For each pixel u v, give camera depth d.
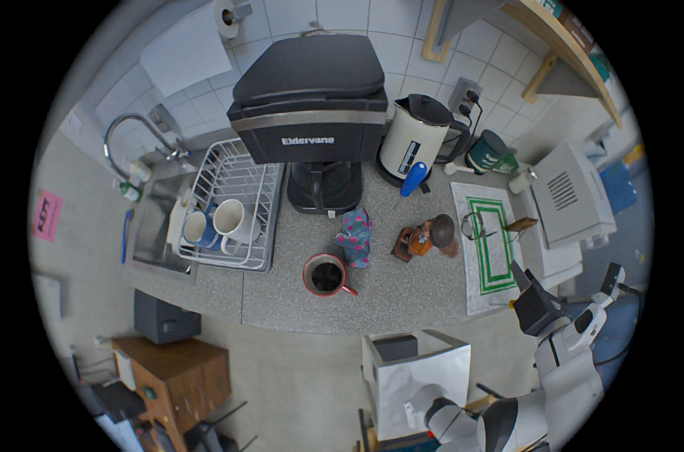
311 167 0.309
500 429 0.070
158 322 0.684
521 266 0.400
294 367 1.053
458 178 0.505
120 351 0.356
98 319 0.335
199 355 0.817
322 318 0.381
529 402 0.077
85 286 0.298
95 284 0.385
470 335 1.093
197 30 0.130
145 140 0.438
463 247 0.428
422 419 0.322
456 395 0.408
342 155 0.255
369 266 0.420
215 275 0.407
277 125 0.195
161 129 0.389
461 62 0.273
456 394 0.409
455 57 0.266
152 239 0.519
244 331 1.132
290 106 0.170
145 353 0.506
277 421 0.858
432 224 0.277
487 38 0.181
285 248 0.434
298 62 0.175
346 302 0.393
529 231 0.444
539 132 0.380
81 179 0.288
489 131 0.415
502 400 0.115
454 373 0.445
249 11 0.167
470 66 0.275
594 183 0.211
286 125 0.197
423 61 0.302
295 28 0.237
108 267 0.520
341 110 0.177
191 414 0.435
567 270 0.375
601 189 0.209
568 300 0.948
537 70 0.179
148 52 0.113
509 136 0.457
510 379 0.863
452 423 0.226
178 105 0.359
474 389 0.900
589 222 0.209
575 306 0.736
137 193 0.470
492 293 0.381
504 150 0.391
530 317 0.145
